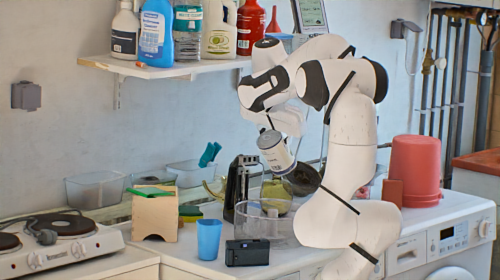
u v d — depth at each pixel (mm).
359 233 2920
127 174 3811
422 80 4906
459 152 5104
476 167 4703
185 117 3955
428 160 3964
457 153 5102
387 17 4661
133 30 3533
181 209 3742
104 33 3643
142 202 3483
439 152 3997
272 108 3493
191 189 3876
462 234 3980
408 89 4846
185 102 3943
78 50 3581
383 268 3678
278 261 3388
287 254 3453
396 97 4795
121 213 3674
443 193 4039
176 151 3952
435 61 4801
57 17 3504
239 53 3741
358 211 2913
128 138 3788
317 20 3968
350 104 2877
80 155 3657
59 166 3605
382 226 2932
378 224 2929
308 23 3944
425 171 3967
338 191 2897
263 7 4138
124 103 3750
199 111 3998
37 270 3157
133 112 3784
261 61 3370
